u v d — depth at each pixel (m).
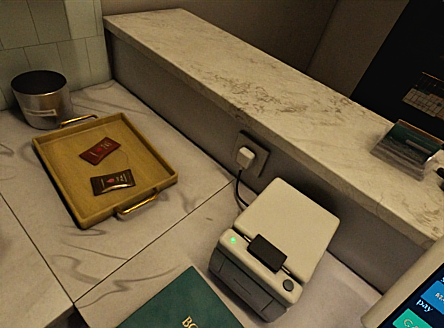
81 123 0.648
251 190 0.648
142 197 0.556
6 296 0.400
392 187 0.454
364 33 1.846
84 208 0.518
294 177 0.544
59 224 0.492
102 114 0.731
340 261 0.559
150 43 0.654
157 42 0.666
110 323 0.402
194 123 0.686
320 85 0.681
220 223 0.565
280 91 0.614
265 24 1.356
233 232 0.419
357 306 0.499
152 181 0.598
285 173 0.556
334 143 0.511
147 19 0.761
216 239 0.537
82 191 0.543
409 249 0.446
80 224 0.481
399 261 0.469
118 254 0.476
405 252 0.453
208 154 0.705
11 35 0.589
